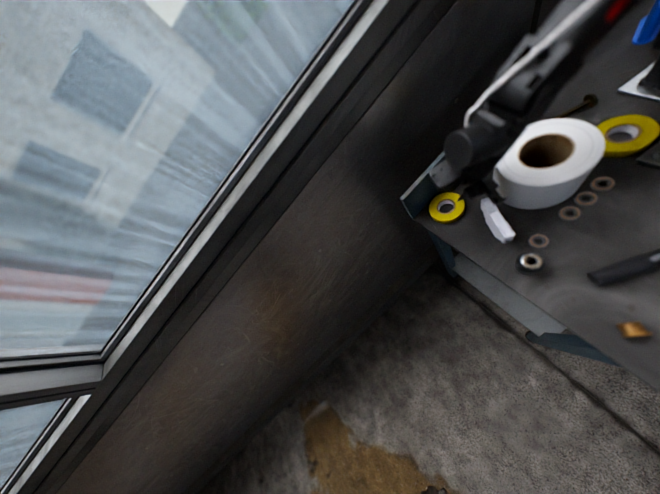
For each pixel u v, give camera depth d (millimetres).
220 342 753
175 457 1204
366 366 1415
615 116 449
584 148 380
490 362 1083
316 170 521
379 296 1373
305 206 576
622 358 349
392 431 1221
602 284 372
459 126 721
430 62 507
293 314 911
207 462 1622
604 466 812
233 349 827
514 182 426
